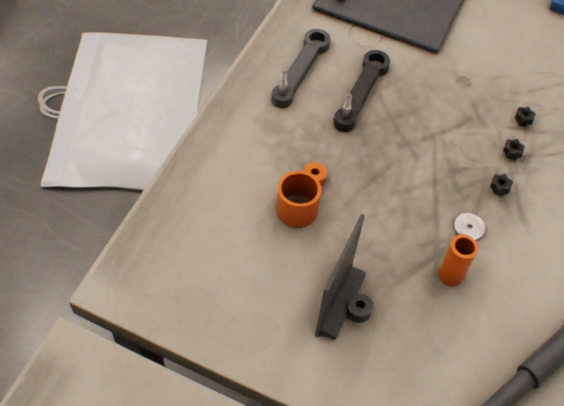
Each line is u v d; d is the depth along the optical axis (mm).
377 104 1148
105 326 953
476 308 965
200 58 2360
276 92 1130
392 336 939
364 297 949
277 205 1016
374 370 913
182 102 2244
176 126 2188
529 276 994
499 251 1014
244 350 920
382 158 1091
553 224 1042
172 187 1047
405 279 984
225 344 923
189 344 921
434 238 1020
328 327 931
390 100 1153
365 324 946
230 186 1053
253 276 977
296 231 1017
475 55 1217
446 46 1225
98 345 914
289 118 1124
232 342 925
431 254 1007
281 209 1004
